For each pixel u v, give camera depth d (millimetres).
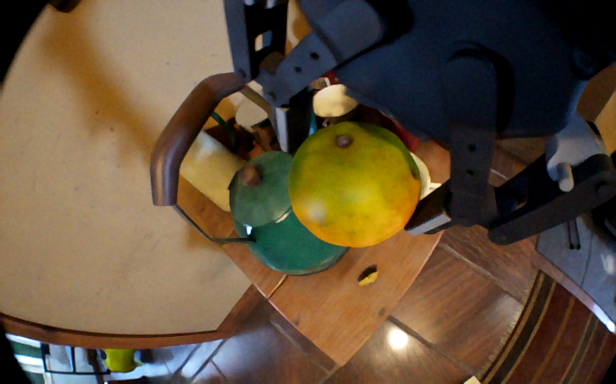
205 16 273
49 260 196
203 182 339
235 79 151
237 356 992
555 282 565
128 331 459
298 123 105
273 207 213
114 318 399
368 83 53
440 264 883
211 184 349
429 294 847
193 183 341
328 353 269
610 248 371
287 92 75
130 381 901
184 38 275
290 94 75
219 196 379
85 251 287
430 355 721
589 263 461
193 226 157
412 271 282
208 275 693
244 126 312
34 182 140
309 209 104
